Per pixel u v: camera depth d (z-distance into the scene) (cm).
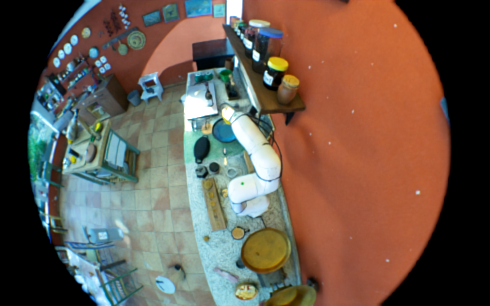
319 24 23.9
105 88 146.2
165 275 88.3
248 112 60.4
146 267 108.3
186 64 214.5
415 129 8.8
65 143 163.7
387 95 14.1
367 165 22.5
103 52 110.9
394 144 14.4
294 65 44.8
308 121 45.8
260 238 56.7
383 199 16.8
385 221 14.8
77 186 136.1
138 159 179.9
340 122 30.3
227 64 124.4
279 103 44.6
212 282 55.3
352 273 19.1
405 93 9.5
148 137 197.6
